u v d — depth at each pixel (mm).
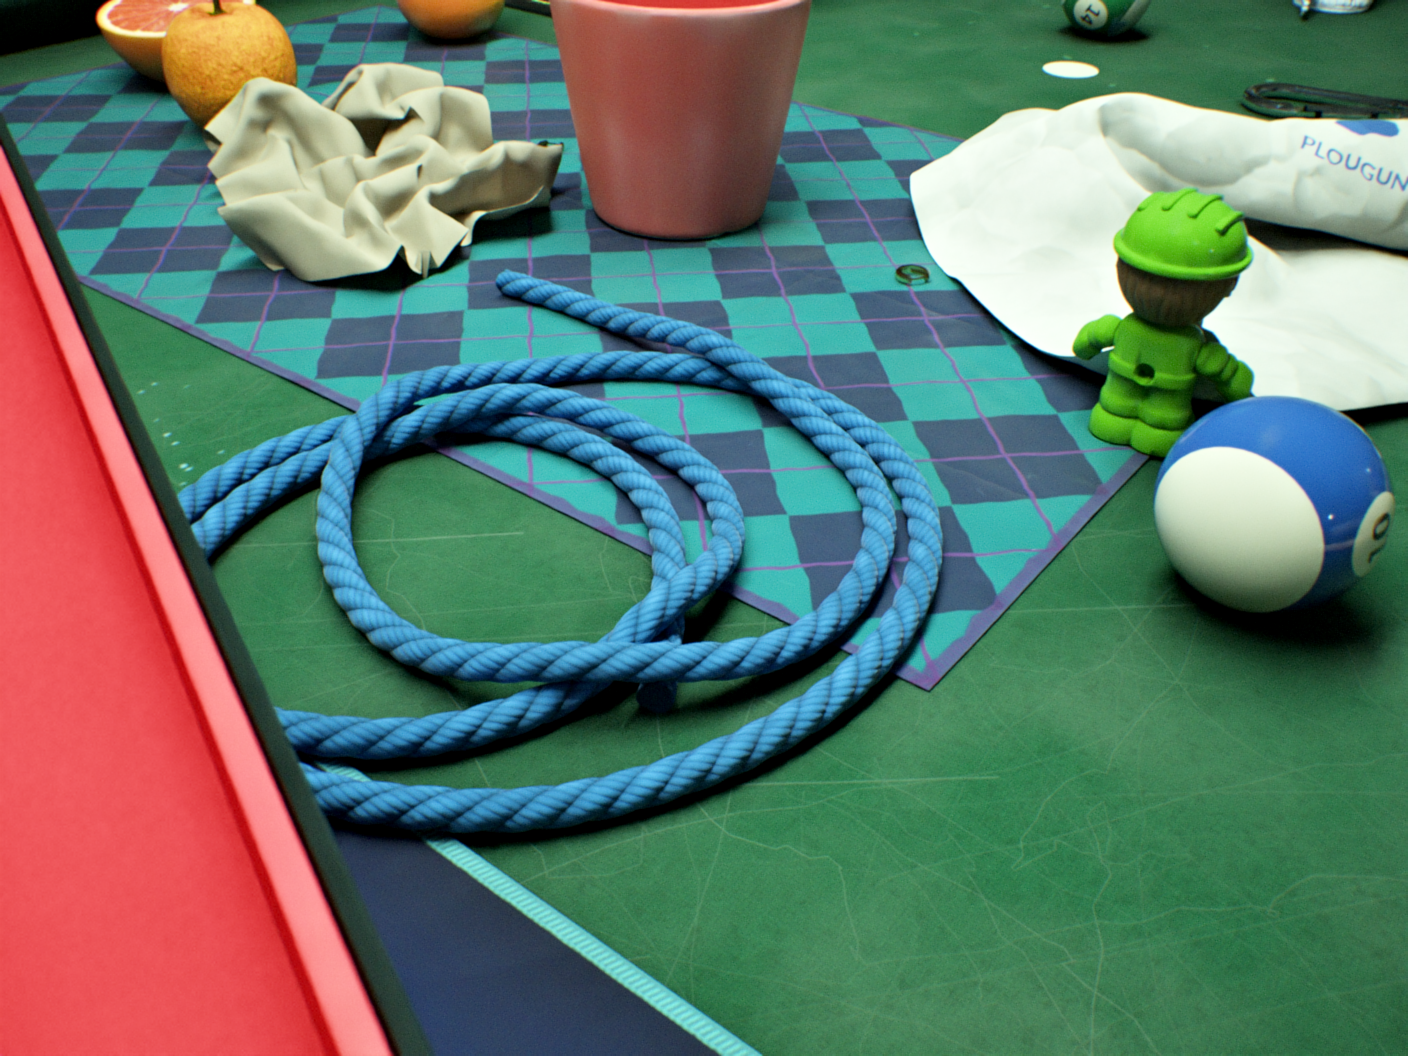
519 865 269
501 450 403
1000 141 541
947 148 642
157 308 486
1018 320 465
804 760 294
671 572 337
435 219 510
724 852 272
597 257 527
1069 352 441
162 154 629
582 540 365
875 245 541
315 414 423
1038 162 518
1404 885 266
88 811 78
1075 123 515
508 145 546
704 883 265
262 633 330
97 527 102
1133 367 391
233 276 511
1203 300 367
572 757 295
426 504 380
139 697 86
